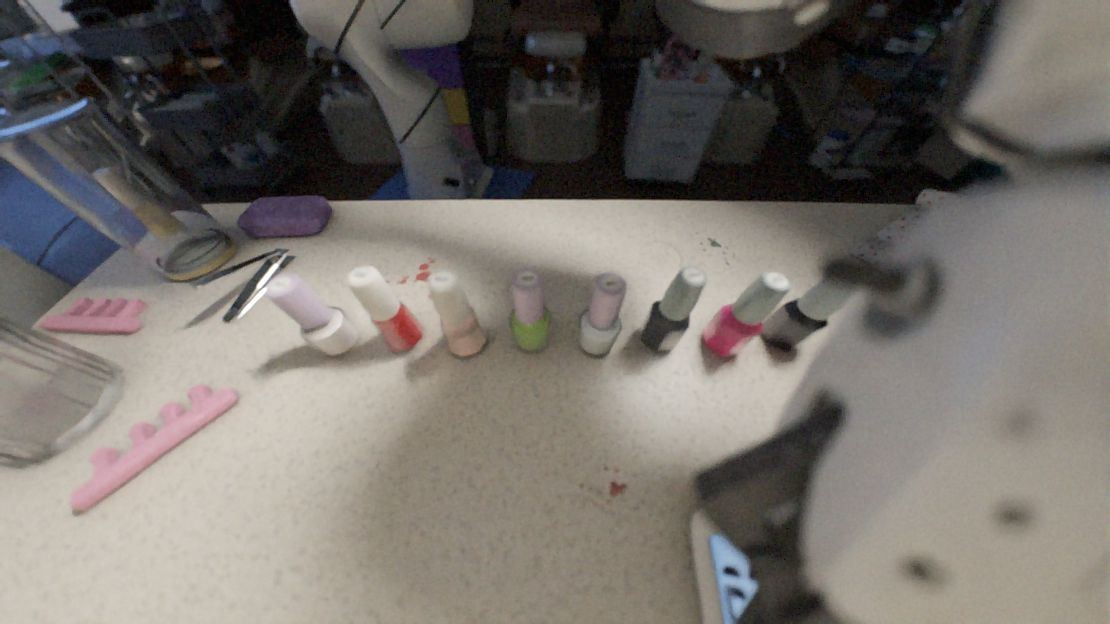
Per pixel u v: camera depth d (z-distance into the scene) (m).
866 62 1.872
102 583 0.145
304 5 0.377
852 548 0.061
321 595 0.148
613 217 0.343
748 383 0.222
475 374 0.224
